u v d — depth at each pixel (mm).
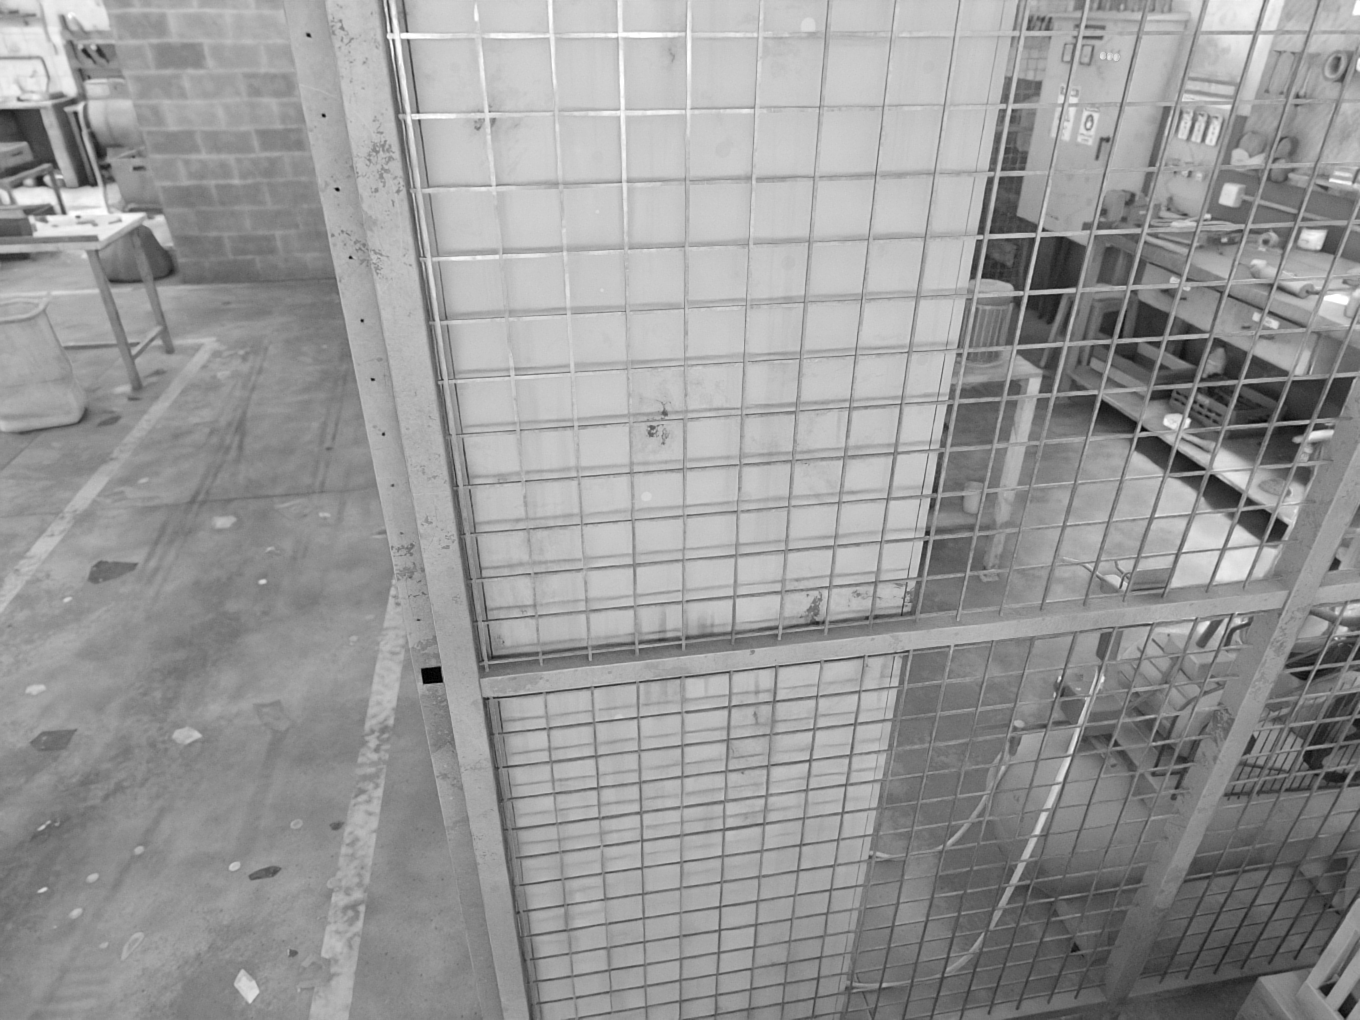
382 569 3213
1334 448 1106
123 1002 1835
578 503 987
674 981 1445
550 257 844
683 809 1228
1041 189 5242
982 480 3814
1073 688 1797
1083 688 1797
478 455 936
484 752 1086
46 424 4216
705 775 1206
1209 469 1076
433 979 1880
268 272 6402
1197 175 4279
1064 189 5020
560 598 1049
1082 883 1753
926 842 2187
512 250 834
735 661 1088
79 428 4241
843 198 862
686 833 1265
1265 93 3885
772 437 986
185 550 3319
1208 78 4201
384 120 716
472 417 913
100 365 4955
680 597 1078
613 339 896
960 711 1228
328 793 2315
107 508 3588
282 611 2994
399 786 2336
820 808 1326
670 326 899
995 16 801
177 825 2225
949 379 986
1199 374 1002
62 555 3287
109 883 2080
